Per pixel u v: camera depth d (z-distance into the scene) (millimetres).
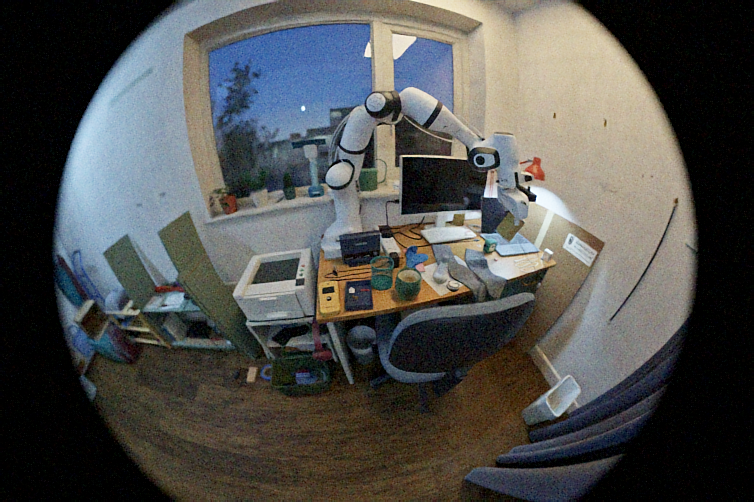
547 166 785
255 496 333
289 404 857
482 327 333
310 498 400
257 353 1121
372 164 1025
